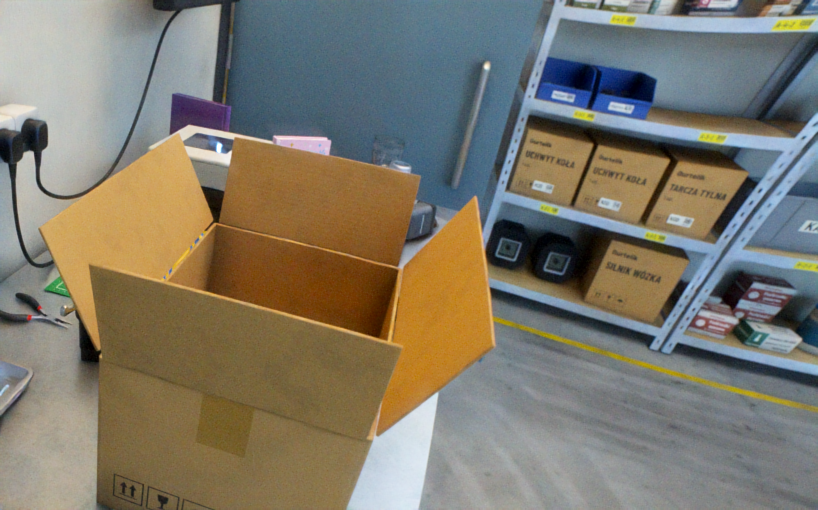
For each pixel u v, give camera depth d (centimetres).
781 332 240.9
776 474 195.6
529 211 305.1
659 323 259.4
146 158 70.2
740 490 188.6
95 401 83.3
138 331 51.9
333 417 48.9
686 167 225.9
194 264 78.1
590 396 231.2
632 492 187.4
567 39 258.2
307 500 55.5
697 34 235.6
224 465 57.7
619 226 245.6
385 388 44.0
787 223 222.3
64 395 84.1
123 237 63.7
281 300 84.1
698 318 251.0
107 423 61.6
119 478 65.1
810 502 185.4
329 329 42.5
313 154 75.2
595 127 269.8
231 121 185.9
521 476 194.4
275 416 52.3
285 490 56.0
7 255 110.3
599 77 231.8
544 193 259.0
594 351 259.0
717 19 199.2
